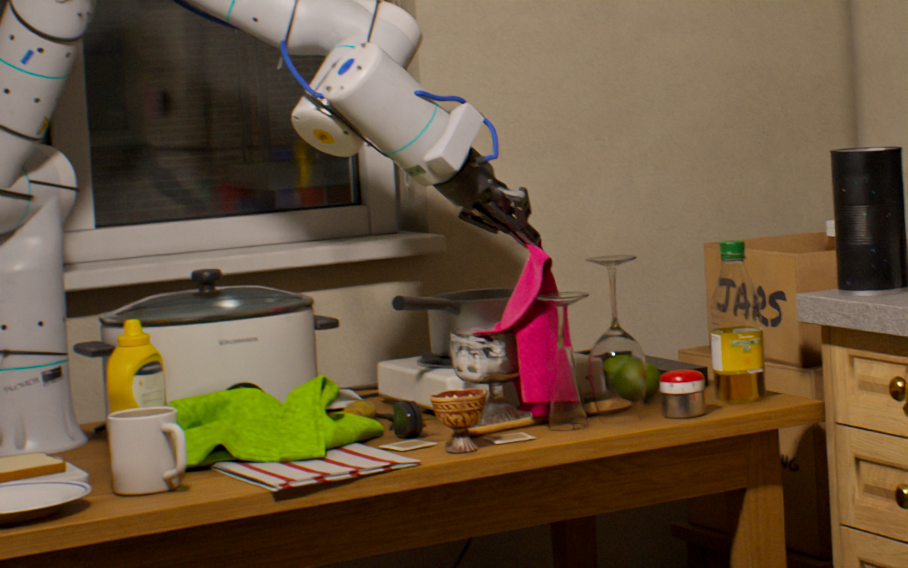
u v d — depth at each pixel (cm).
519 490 285.8
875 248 294.3
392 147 282.6
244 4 289.7
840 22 401.4
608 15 375.6
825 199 400.0
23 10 286.2
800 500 339.9
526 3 367.3
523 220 293.0
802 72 397.0
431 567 359.0
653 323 380.9
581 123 373.0
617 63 376.6
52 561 254.4
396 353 355.4
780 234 394.8
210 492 264.1
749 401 309.3
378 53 278.9
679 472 298.7
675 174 383.0
